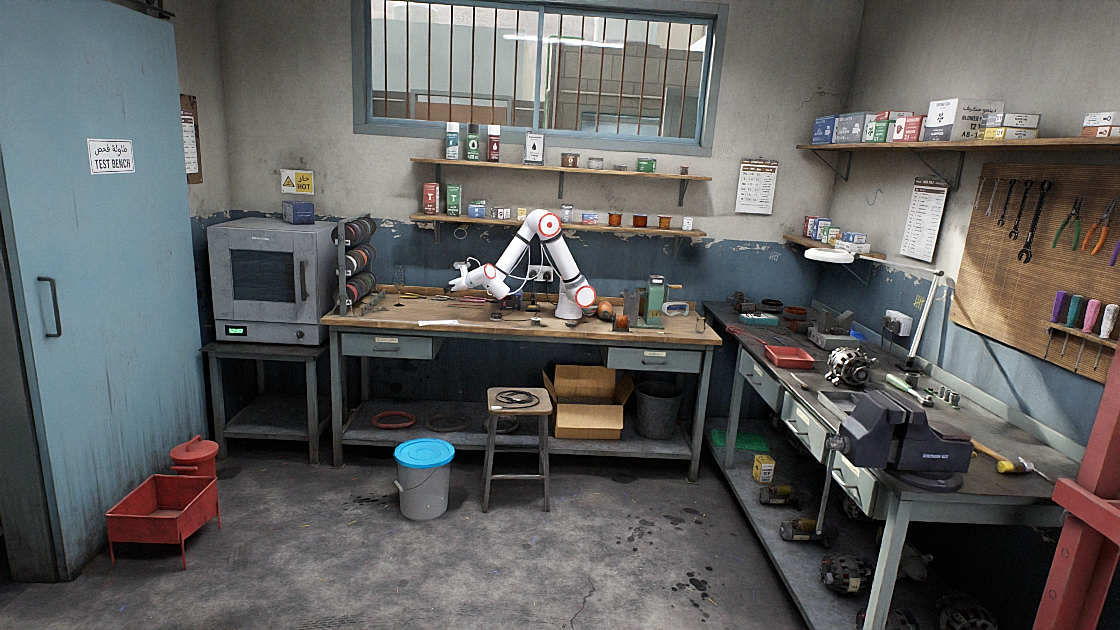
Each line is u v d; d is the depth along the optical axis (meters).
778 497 2.874
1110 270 1.814
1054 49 2.080
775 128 3.522
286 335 3.234
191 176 3.109
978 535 2.309
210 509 2.656
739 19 3.373
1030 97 2.173
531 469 3.432
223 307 3.177
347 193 3.544
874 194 3.161
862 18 3.381
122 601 2.290
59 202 2.212
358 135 3.467
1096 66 1.917
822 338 2.877
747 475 3.165
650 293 3.273
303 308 3.190
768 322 3.254
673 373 3.875
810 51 3.424
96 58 2.355
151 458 2.833
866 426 1.671
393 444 3.295
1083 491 1.491
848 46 3.423
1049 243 2.037
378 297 3.443
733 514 3.121
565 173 3.551
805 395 2.289
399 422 3.506
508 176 3.546
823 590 2.336
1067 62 2.025
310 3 3.292
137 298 2.672
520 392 3.086
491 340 3.787
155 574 2.439
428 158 3.426
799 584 2.361
